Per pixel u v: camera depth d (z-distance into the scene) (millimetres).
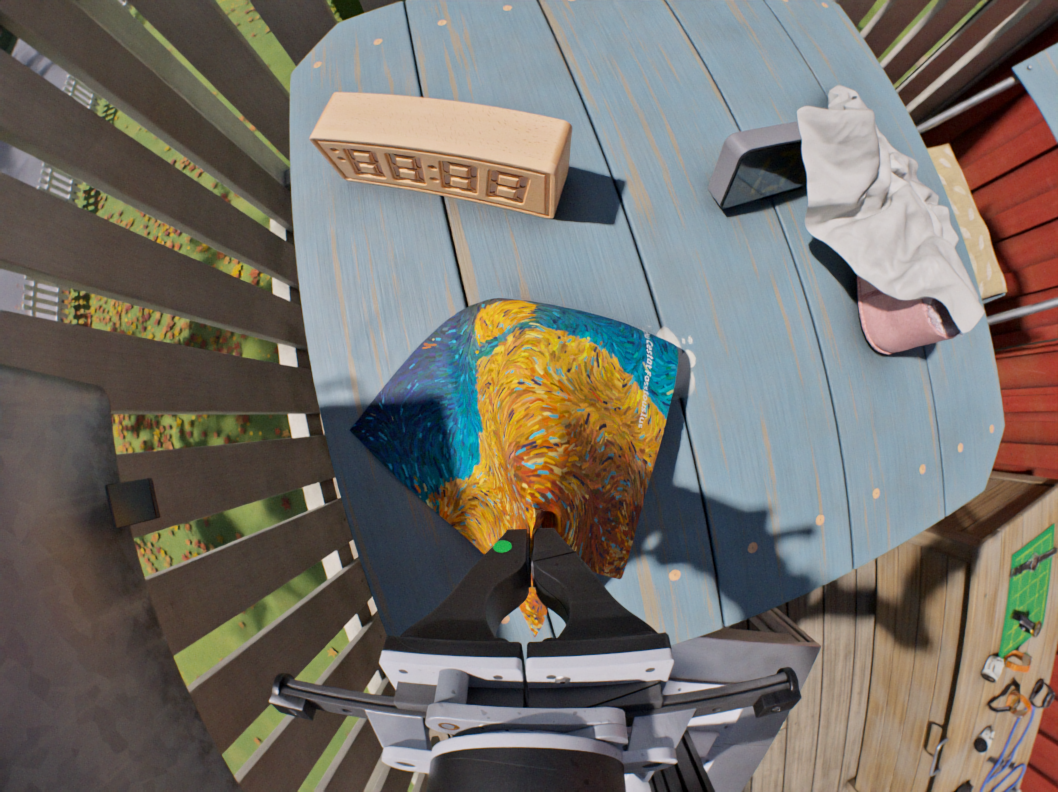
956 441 333
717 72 350
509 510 277
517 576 164
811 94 348
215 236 593
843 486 335
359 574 896
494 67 353
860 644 1020
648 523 337
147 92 387
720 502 336
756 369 340
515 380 248
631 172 347
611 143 348
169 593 370
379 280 347
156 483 402
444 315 345
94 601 148
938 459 333
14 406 122
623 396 278
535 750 86
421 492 339
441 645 121
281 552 638
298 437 796
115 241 365
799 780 1001
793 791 999
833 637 1023
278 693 114
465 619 141
